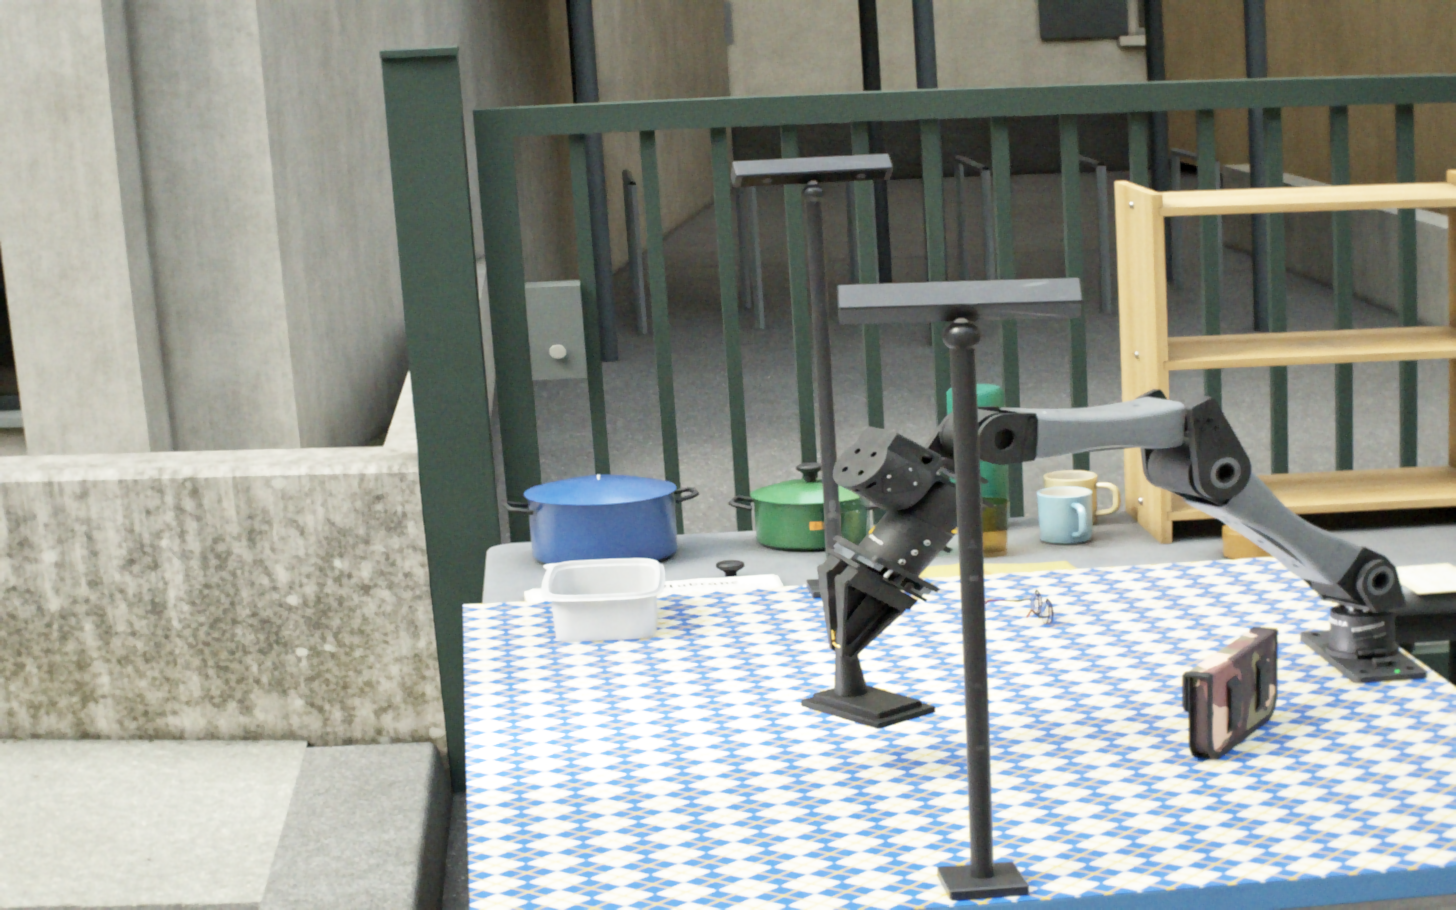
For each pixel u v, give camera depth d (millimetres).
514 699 2679
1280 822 2189
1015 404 4647
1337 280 4616
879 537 2341
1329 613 2879
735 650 2837
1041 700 2593
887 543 2334
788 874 2122
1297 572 2632
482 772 2433
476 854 2202
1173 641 2793
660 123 4463
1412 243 4605
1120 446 2425
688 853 2184
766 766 2417
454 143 4424
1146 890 2044
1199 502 2566
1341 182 4569
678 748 2485
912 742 2472
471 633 2958
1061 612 2940
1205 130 4531
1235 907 2052
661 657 2821
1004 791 2312
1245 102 4504
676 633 2921
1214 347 3810
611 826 2262
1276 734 2440
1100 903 2041
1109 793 2291
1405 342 3790
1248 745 2411
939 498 2331
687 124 4465
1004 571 3634
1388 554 3633
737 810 2292
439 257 4475
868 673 2722
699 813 2288
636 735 2534
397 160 4426
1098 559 3683
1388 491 3829
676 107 4456
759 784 2364
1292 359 3699
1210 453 2466
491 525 4608
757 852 2179
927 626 2904
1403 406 4687
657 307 4567
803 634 2893
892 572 2359
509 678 2760
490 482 4587
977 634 2005
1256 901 2052
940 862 2134
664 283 4556
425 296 4492
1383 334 3877
